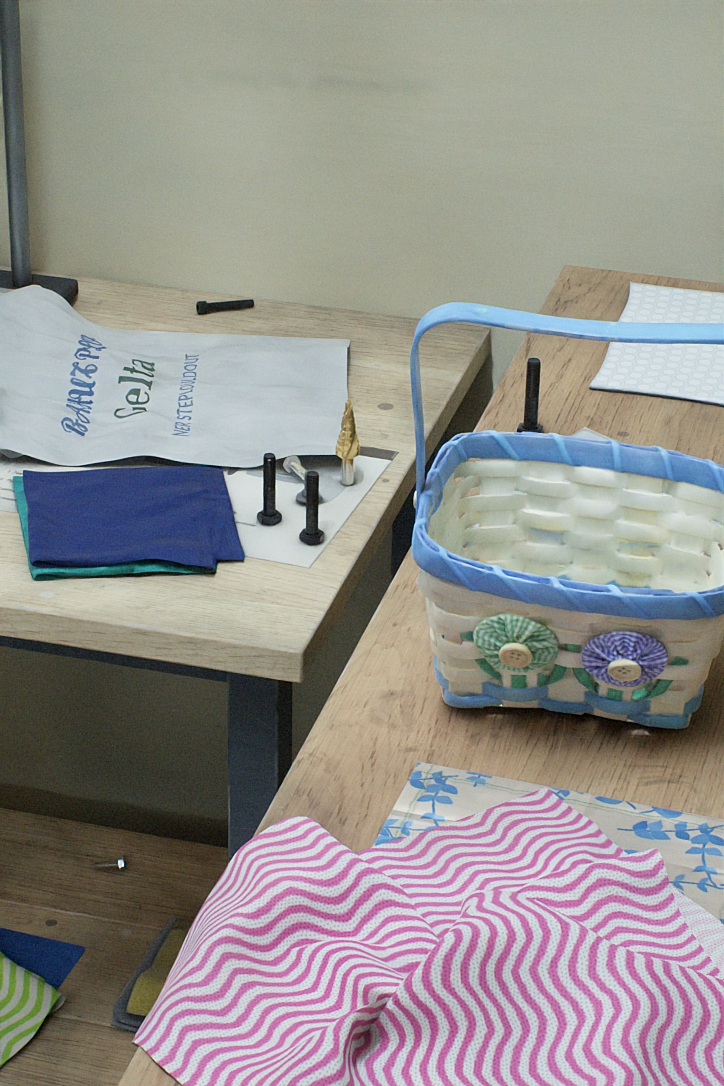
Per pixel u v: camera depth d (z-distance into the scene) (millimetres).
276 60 2234
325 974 1215
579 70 2164
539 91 2183
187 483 1993
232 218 2316
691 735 1419
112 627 1818
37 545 1877
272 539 1928
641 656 1364
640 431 1762
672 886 1287
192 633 1804
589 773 1383
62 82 2298
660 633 1357
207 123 2279
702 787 1373
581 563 1493
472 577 1350
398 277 2299
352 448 1994
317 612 1832
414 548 1371
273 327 2283
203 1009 1188
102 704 2609
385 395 2160
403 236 2279
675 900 1277
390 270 2298
